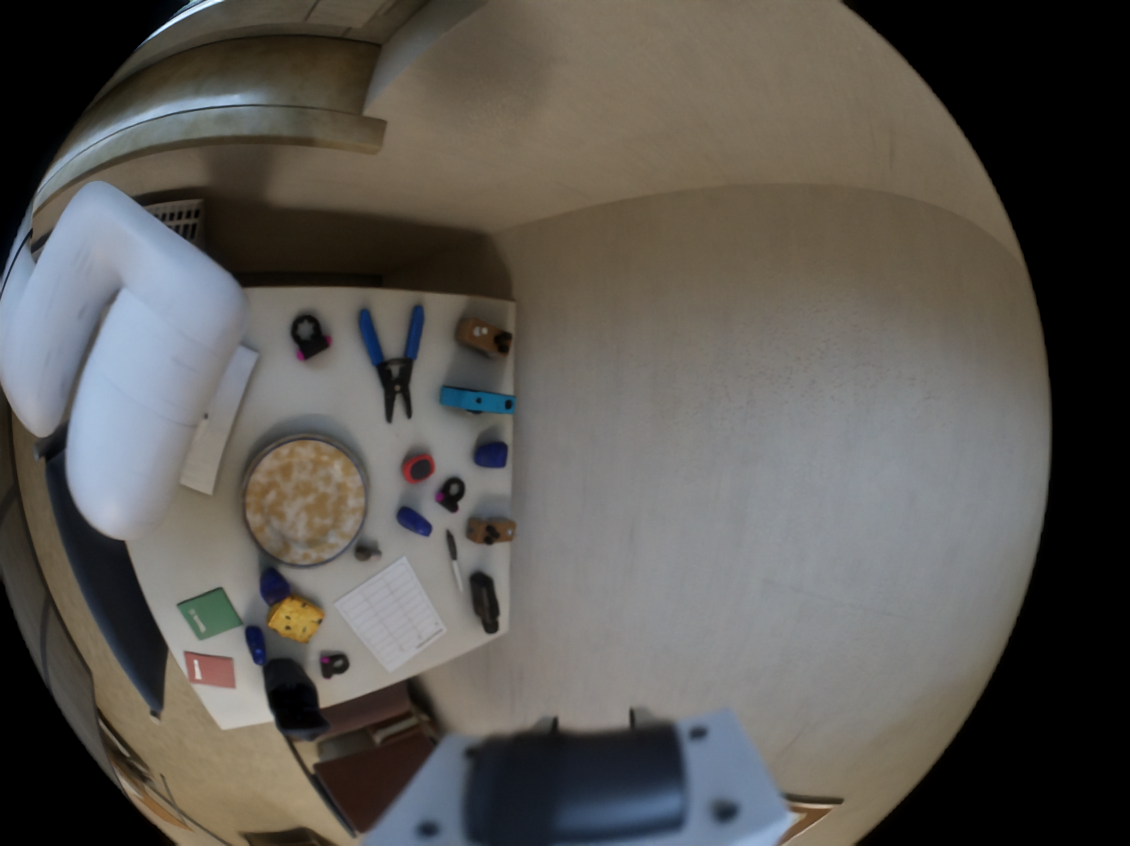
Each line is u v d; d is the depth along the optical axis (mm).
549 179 480
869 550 318
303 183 420
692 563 524
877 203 245
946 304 200
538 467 744
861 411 328
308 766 1166
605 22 151
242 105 191
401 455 588
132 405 116
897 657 245
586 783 56
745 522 459
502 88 259
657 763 56
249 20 98
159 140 139
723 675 477
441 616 687
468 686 1090
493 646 941
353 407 524
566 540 710
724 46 140
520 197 556
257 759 973
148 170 202
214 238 539
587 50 192
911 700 181
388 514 586
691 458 516
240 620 422
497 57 209
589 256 599
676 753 57
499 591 782
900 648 245
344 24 182
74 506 198
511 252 731
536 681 827
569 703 749
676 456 533
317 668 516
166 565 343
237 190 377
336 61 233
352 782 636
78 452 93
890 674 245
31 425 61
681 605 539
